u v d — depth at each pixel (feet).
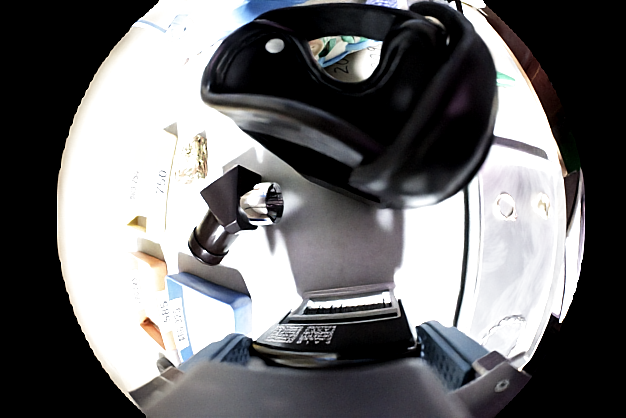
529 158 0.285
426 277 0.406
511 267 0.326
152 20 0.325
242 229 0.439
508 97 0.335
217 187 0.432
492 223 0.354
